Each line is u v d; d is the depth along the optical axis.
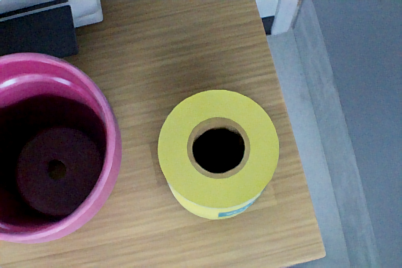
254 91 0.507
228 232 0.474
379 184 1.012
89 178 0.478
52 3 0.464
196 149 0.444
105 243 0.474
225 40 0.522
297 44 1.461
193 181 0.386
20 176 0.478
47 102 0.451
